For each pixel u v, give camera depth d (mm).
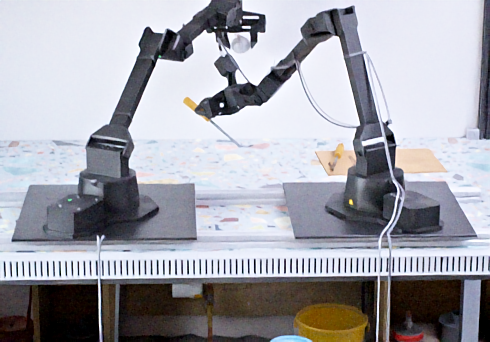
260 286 4533
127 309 4549
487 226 3197
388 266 3035
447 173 3578
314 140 3860
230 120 3857
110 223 3083
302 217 3136
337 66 3827
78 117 3836
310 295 4544
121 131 3141
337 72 3832
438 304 4546
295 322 4378
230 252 3039
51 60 3789
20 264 2997
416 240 3070
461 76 3850
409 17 3798
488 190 3447
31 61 3788
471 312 3985
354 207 3163
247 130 3867
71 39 3776
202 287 4485
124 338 4611
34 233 3029
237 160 3678
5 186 3460
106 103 3829
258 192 3325
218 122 3857
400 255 3027
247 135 3871
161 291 4533
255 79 3828
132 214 3122
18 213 3268
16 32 3764
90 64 3797
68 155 3714
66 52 3785
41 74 3799
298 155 3723
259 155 3722
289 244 3054
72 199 3073
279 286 4534
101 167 3143
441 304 4547
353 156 3704
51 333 4470
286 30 3794
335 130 3877
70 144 3812
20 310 4565
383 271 3036
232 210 3295
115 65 3801
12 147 3782
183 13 3769
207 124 3857
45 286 4396
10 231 3151
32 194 3282
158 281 3063
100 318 2987
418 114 3875
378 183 3127
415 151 3751
